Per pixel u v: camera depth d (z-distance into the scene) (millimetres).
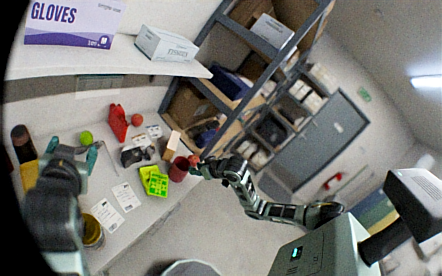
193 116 910
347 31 1637
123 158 446
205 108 977
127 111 637
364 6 982
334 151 2549
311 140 2654
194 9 547
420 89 1075
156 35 343
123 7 216
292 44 575
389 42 1082
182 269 669
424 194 139
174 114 907
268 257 1361
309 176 2782
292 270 259
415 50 803
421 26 563
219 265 1017
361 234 280
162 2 403
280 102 2635
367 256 187
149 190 444
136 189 438
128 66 277
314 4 534
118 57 269
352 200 2494
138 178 477
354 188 2448
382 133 2125
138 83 593
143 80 609
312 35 889
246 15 683
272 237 1663
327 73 1974
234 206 1762
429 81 809
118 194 371
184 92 852
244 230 1537
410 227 128
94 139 425
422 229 98
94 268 146
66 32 135
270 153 2842
